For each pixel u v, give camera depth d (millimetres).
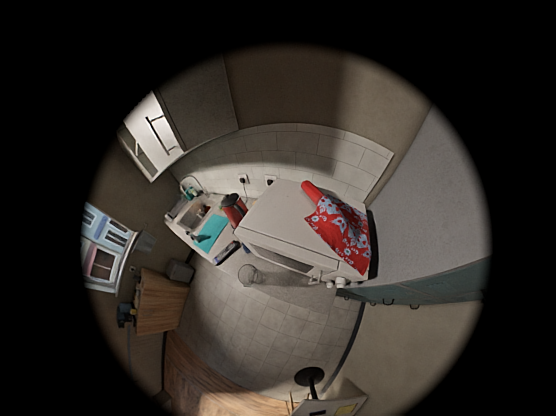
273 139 303
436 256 64
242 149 373
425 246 98
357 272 235
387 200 269
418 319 246
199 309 1091
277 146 334
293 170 439
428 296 134
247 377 642
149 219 545
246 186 651
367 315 893
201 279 1314
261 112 183
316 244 271
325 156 314
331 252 260
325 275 340
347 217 309
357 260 246
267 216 316
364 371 357
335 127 187
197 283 1278
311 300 440
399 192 195
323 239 275
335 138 225
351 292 550
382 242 279
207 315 1067
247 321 1087
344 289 519
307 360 821
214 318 1061
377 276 258
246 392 463
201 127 125
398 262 182
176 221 720
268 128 253
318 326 1052
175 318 817
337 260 253
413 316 307
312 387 458
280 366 782
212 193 854
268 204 340
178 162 454
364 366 409
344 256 253
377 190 328
